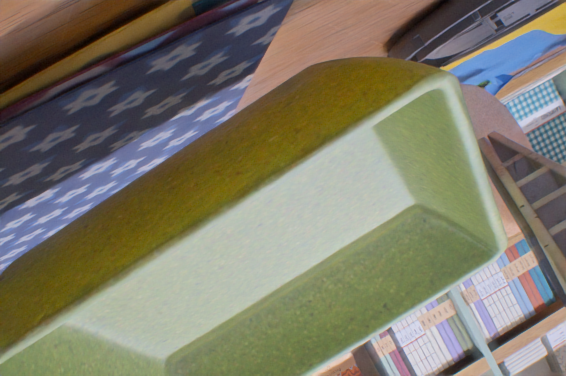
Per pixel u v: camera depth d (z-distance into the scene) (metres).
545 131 2.549
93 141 0.156
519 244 2.355
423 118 0.127
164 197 0.120
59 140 0.142
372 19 0.212
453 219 0.177
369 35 0.231
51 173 0.163
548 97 2.546
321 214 0.161
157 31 0.123
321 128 0.111
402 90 0.108
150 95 0.146
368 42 0.241
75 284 0.116
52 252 0.126
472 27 0.246
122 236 0.118
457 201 0.162
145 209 0.120
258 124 0.121
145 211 0.120
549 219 0.126
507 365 2.312
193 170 0.121
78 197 0.204
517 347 2.293
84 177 0.184
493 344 2.391
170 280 0.154
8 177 0.148
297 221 0.158
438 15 0.232
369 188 0.161
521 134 0.563
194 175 0.119
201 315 0.174
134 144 0.179
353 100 0.112
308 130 0.112
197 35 0.126
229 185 0.113
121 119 0.152
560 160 2.562
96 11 0.111
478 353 2.325
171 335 0.175
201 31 0.125
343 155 0.146
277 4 0.132
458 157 0.135
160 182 0.124
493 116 0.546
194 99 0.168
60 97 0.120
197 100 0.170
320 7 0.172
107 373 0.162
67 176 0.174
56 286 0.118
